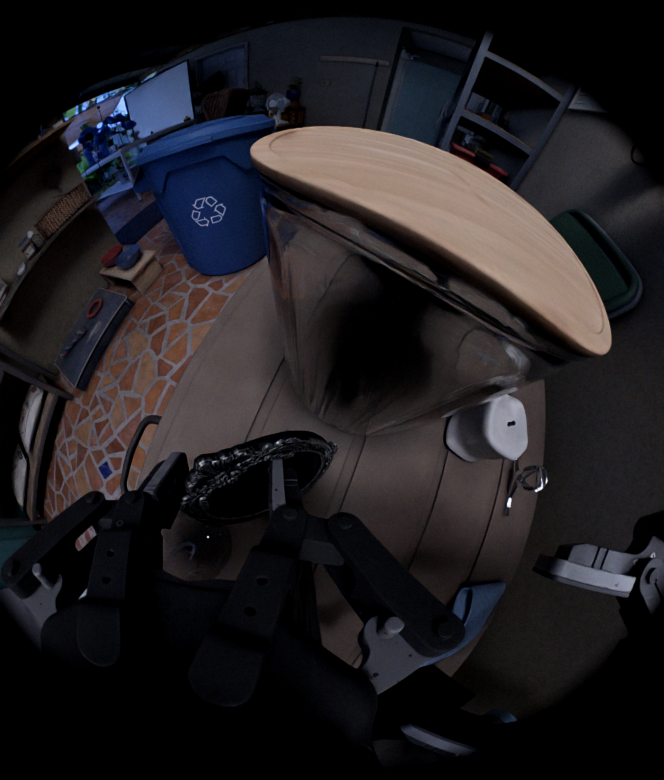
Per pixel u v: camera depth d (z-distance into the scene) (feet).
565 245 0.205
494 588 0.524
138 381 2.454
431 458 0.744
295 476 0.325
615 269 0.461
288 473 0.331
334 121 4.962
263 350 0.805
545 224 0.216
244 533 0.600
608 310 0.578
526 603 0.560
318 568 0.587
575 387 0.960
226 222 2.207
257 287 0.897
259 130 1.215
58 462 1.758
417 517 0.672
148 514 0.182
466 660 0.538
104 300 2.503
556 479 0.906
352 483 0.693
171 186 1.400
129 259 2.273
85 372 2.160
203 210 1.879
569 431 0.931
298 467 0.480
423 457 0.743
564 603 0.321
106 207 4.392
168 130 2.713
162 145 0.847
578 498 0.663
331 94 3.532
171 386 2.502
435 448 0.758
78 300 2.258
